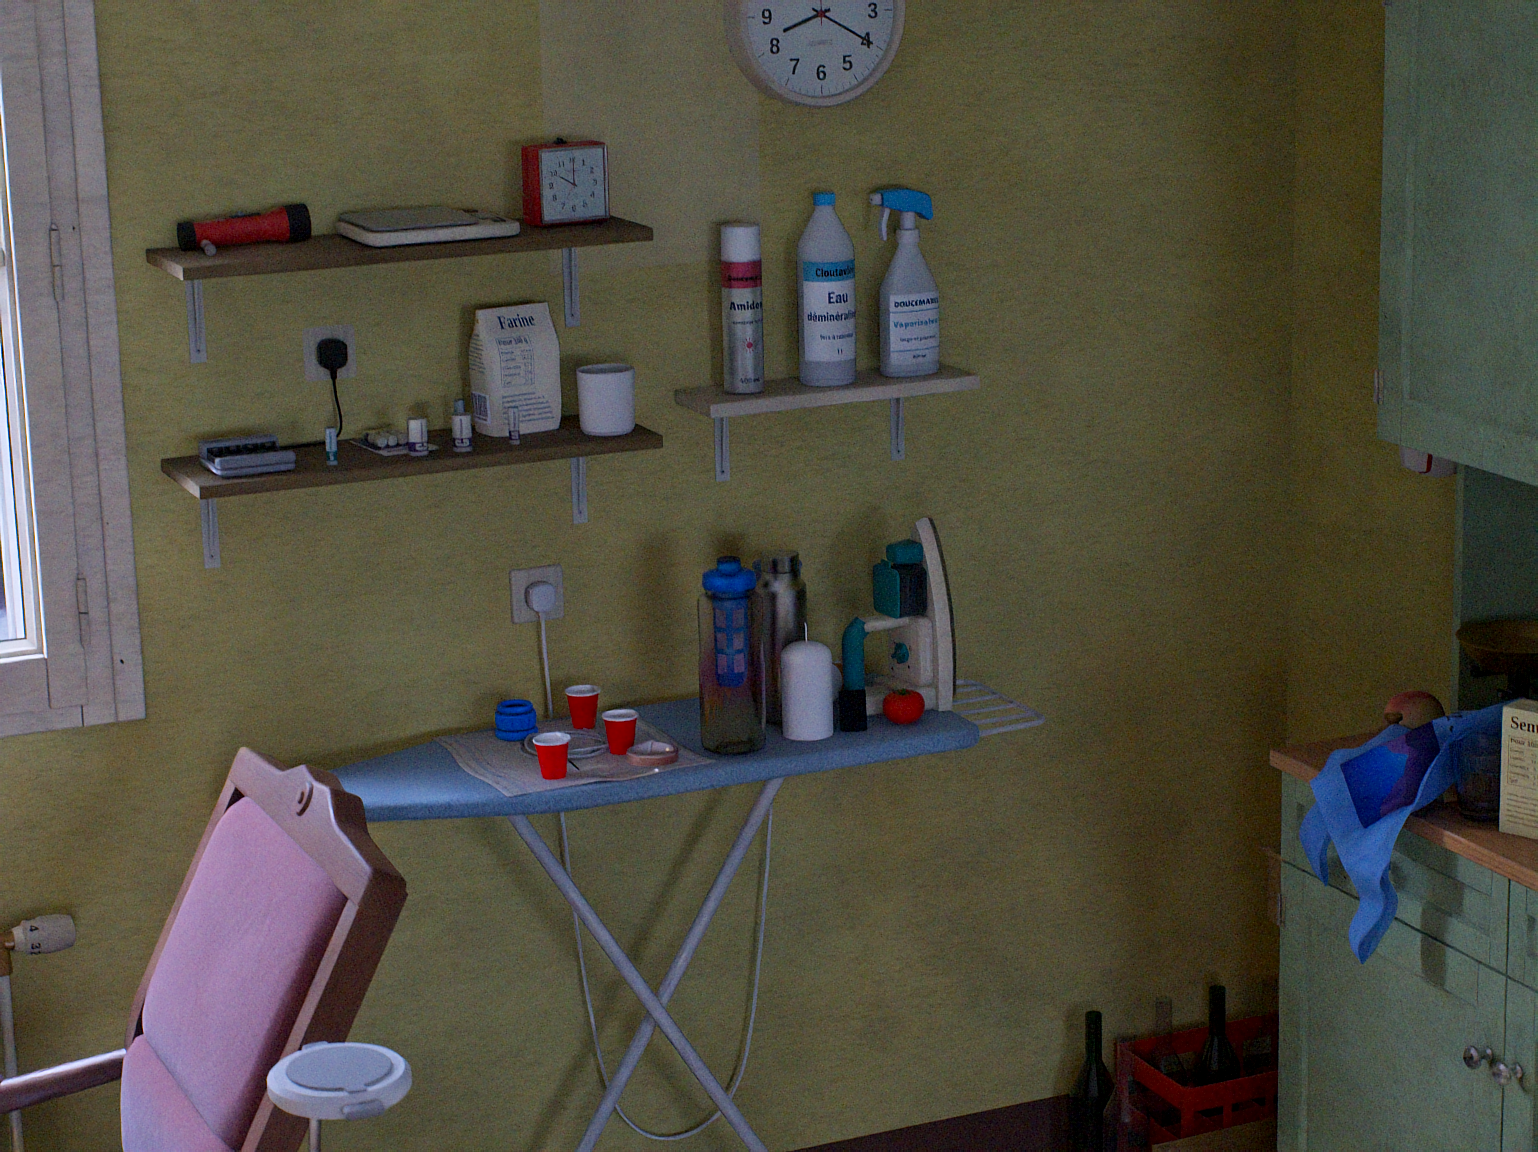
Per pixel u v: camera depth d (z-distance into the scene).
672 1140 4.914
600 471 4.638
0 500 4.668
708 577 4.387
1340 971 4.350
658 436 4.444
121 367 4.324
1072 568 4.992
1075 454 4.952
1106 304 4.919
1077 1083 5.196
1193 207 4.946
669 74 4.555
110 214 4.276
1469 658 4.480
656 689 4.746
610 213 4.562
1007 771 5.021
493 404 4.444
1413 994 4.199
